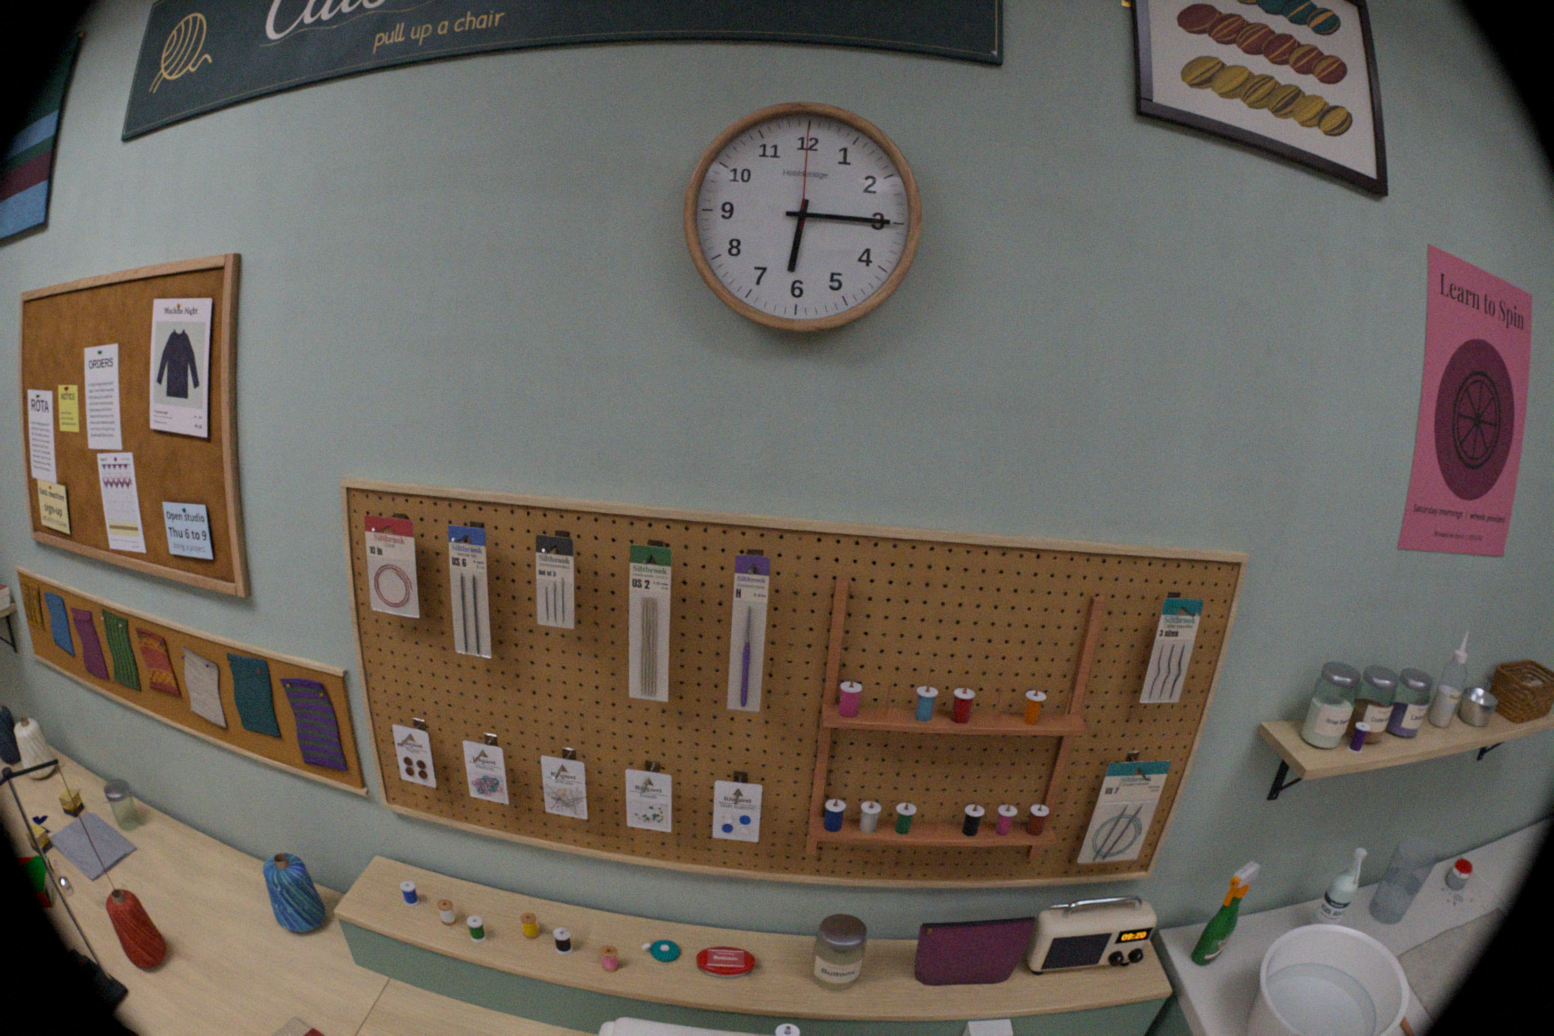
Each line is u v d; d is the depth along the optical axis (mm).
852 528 1013
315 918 1098
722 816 1082
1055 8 865
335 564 1095
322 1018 895
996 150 919
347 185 967
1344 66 821
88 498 1098
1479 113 800
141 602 1152
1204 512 1003
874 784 1100
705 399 1010
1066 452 998
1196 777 1095
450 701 1113
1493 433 931
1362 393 946
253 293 1008
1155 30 850
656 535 1036
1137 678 1045
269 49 904
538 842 1155
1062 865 1122
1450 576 995
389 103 937
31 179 943
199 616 1143
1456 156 832
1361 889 1119
